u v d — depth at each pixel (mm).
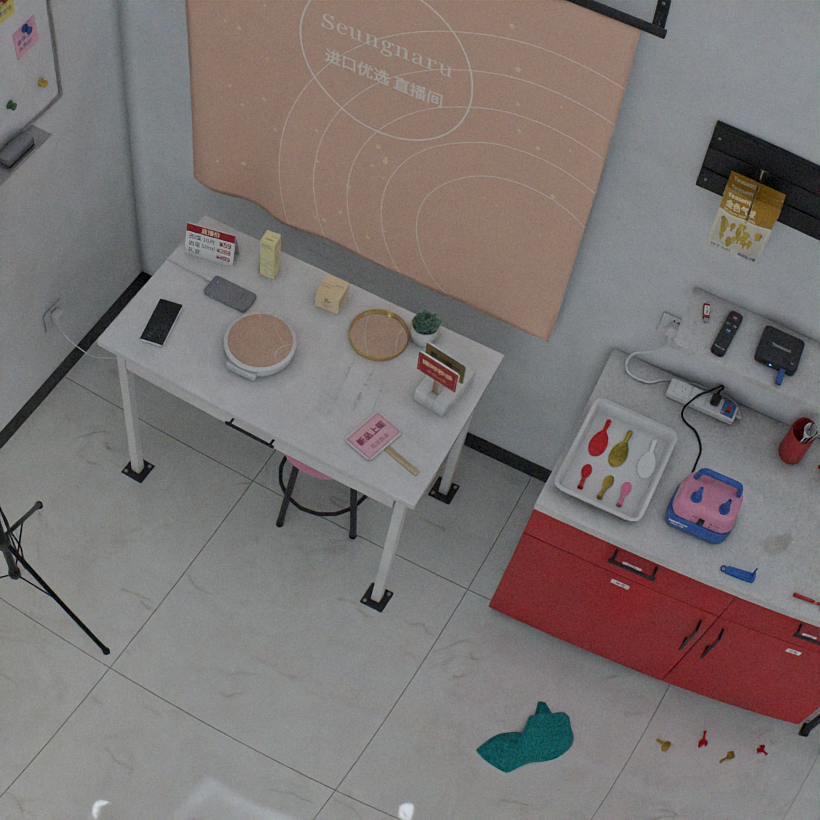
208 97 3470
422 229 3285
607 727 3084
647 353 3139
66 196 3748
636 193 2842
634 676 3202
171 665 3399
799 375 2653
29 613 3544
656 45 2557
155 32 3564
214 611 3529
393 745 3148
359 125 3187
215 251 3557
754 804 2688
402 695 3270
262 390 3245
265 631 3468
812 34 2271
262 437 3254
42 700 3322
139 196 4135
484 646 3363
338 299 3376
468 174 3054
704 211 2738
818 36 2263
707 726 2999
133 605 3556
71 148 3666
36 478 3904
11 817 3023
